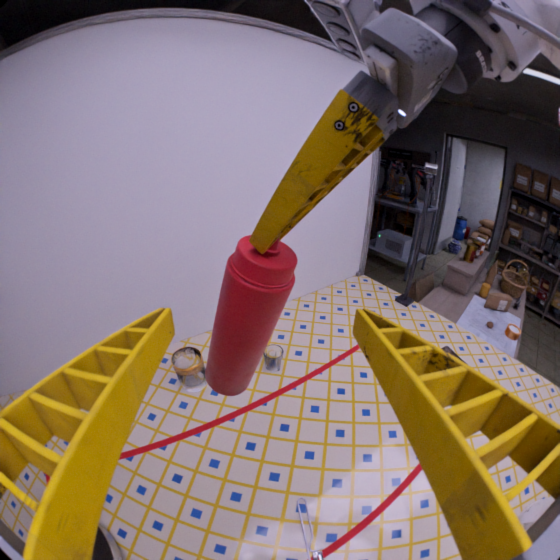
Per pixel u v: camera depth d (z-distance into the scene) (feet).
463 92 0.278
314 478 1.213
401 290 9.043
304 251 2.839
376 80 0.229
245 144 1.930
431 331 2.478
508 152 6.994
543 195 5.812
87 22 0.592
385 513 0.930
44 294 1.338
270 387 1.895
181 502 0.982
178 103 1.457
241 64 1.551
